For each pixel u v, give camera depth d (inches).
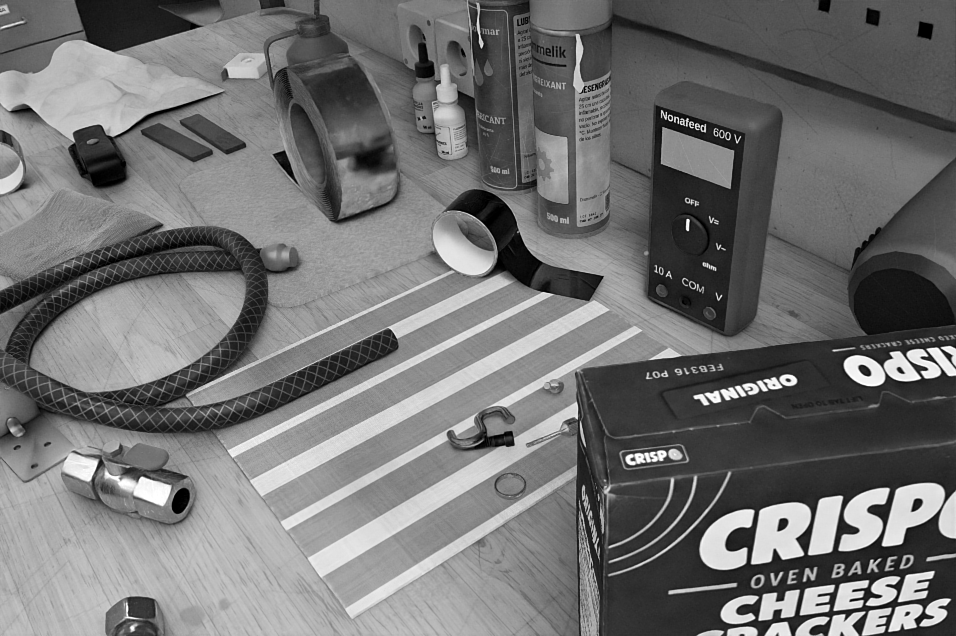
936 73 22.73
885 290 14.79
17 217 36.05
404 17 40.00
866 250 15.22
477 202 28.92
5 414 25.16
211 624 19.93
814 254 29.56
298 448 24.07
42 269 32.24
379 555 21.01
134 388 25.65
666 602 12.60
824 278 28.59
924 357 12.63
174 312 29.80
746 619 12.98
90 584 21.06
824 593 12.78
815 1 24.67
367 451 23.78
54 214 35.32
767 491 11.44
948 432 11.44
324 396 25.69
